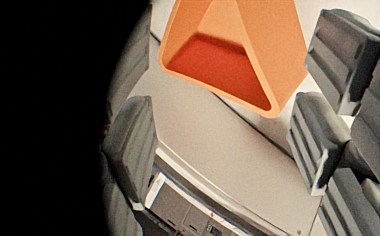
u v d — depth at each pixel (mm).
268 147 285
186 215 3847
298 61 173
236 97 158
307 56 63
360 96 51
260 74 138
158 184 549
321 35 57
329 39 53
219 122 241
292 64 165
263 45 131
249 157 261
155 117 178
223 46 180
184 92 211
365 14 150
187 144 205
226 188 229
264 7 120
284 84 160
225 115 249
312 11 154
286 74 160
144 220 212
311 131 63
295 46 164
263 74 137
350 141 61
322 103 69
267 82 142
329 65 52
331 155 60
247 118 269
